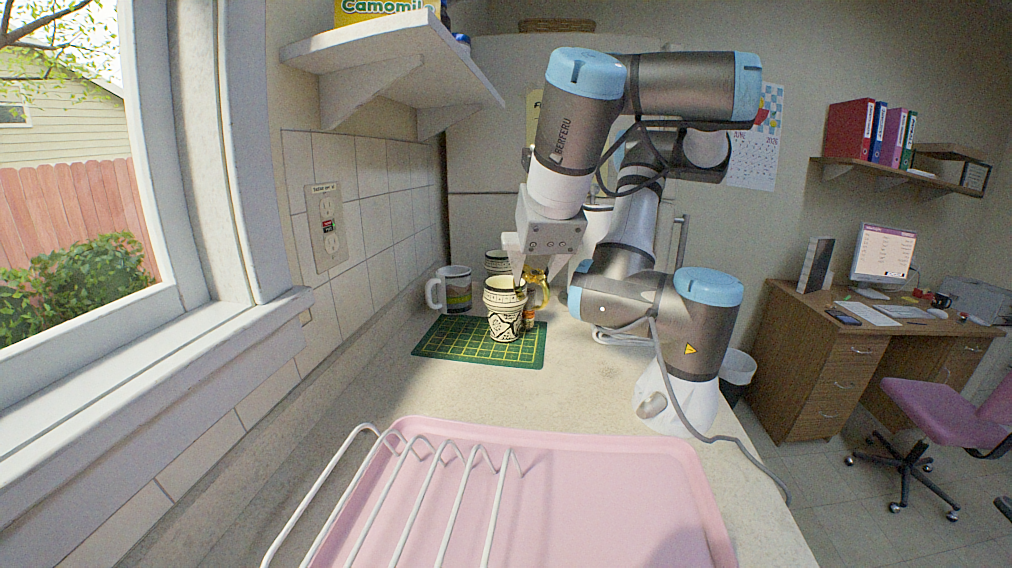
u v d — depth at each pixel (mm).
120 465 143
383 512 273
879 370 1234
